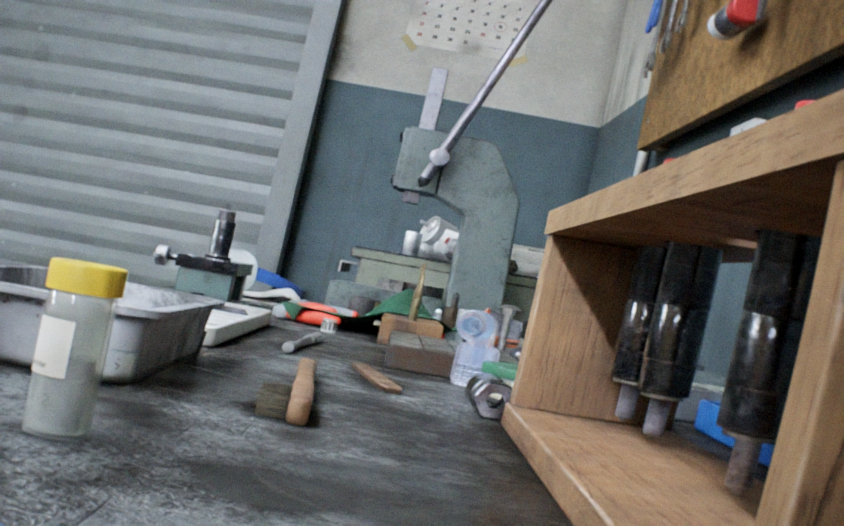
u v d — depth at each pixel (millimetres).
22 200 2204
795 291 298
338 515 267
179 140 2216
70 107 2210
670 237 397
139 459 289
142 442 314
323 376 595
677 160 277
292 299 1249
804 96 1015
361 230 2257
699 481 352
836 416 157
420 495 311
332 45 2222
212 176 2208
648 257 466
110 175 2200
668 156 1562
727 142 233
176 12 2221
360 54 2259
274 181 2172
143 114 2210
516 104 2259
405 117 2259
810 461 157
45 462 263
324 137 2258
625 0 2261
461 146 1504
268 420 402
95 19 2211
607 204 365
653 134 1534
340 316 1034
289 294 1319
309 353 726
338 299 1462
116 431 323
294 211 2252
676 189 271
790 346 298
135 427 336
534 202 2259
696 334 409
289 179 2172
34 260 2202
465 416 525
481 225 1504
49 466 259
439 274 1712
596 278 503
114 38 2214
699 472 375
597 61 2260
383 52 2259
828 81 955
